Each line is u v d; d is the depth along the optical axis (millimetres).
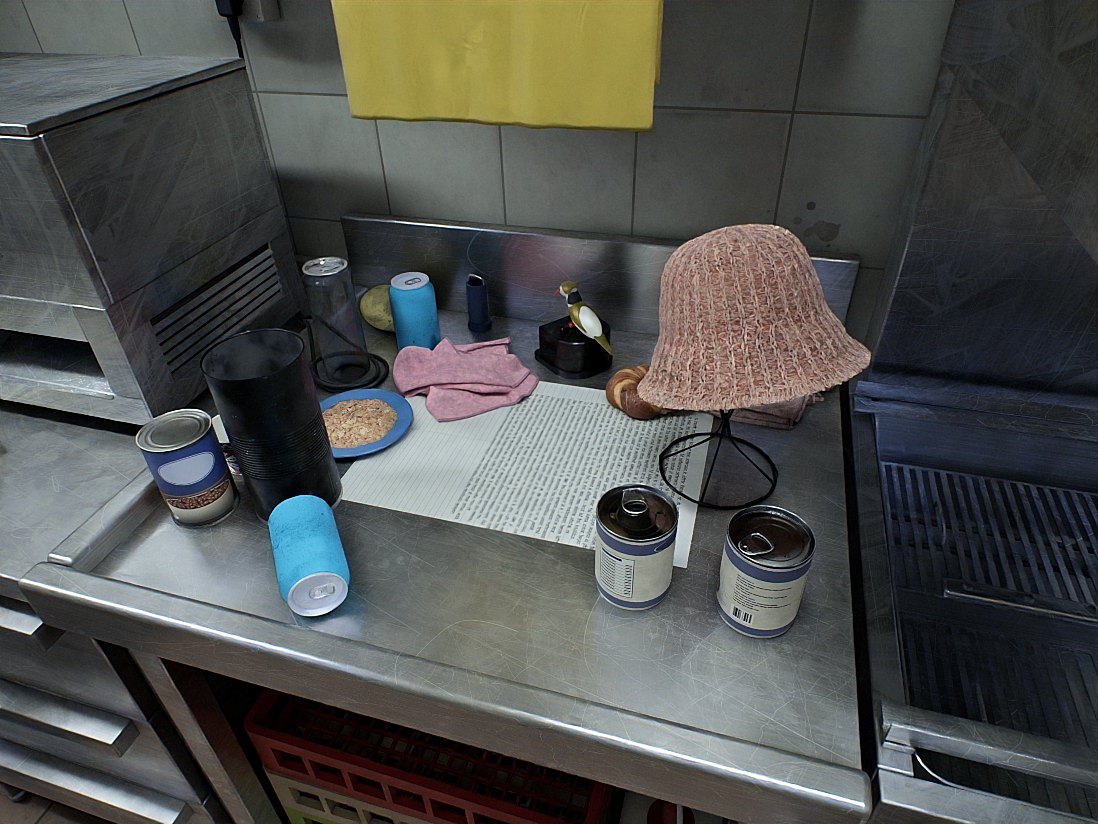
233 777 978
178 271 899
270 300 1084
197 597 720
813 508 795
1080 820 536
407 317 1023
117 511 784
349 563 751
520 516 799
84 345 945
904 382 973
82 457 912
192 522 795
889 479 1053
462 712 591
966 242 848
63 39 1153
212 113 914
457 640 669
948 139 792
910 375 965
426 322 1035
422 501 824
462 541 772
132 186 814
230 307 1004
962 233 844
